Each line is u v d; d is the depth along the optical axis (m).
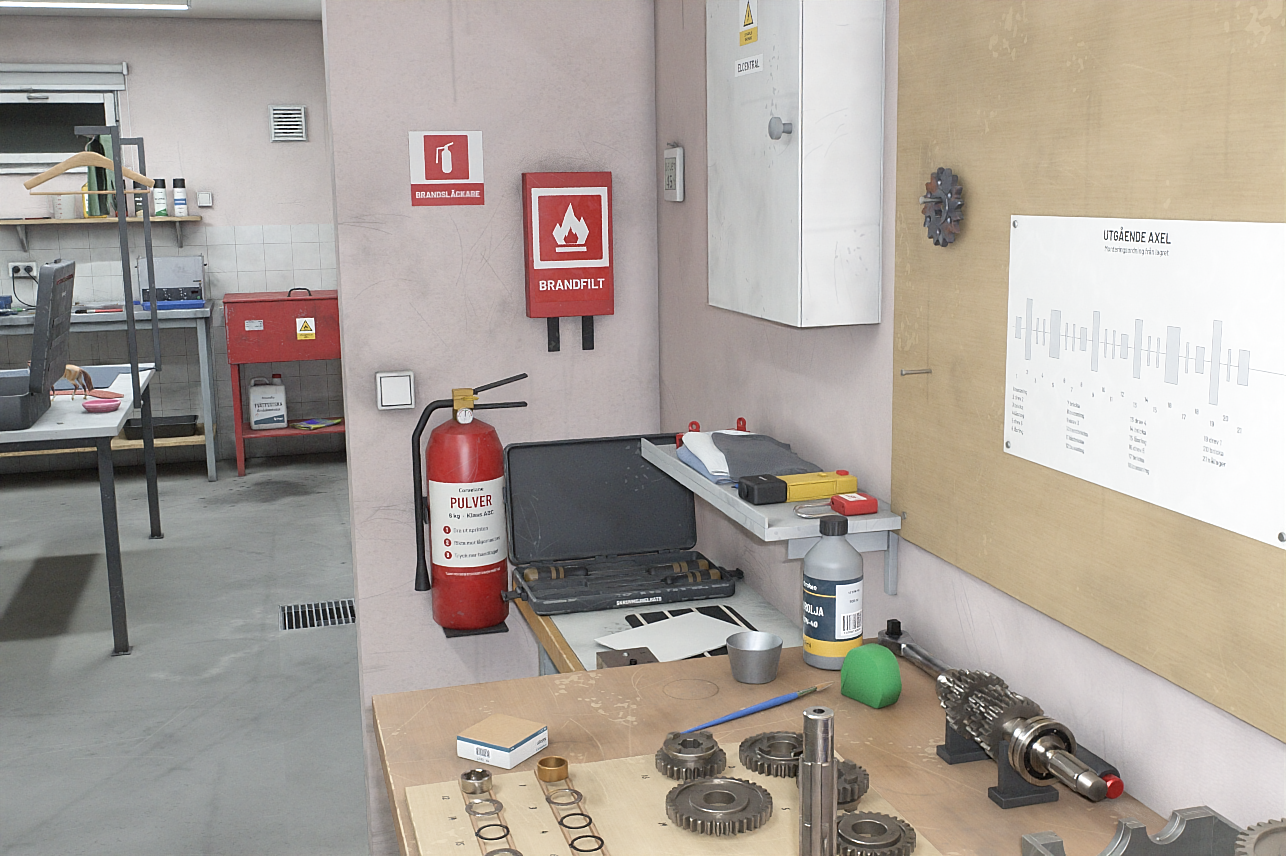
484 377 2.653
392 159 2.536
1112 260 1.227
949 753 1.355
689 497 2.447
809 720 0.863
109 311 6.694
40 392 4.192
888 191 1.696
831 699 1.528
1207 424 1.116
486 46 2.549
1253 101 1.043
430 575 2.690
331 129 2.534
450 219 2.584
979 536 1.496
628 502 2.422
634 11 2.615
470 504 2.524
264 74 7.270
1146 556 1.209
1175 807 1.219
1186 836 1.097
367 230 2.545
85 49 7.010
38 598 4.997
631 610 2.180
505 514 2.601
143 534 5.912
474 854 1.161
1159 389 1.174
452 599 2.559
